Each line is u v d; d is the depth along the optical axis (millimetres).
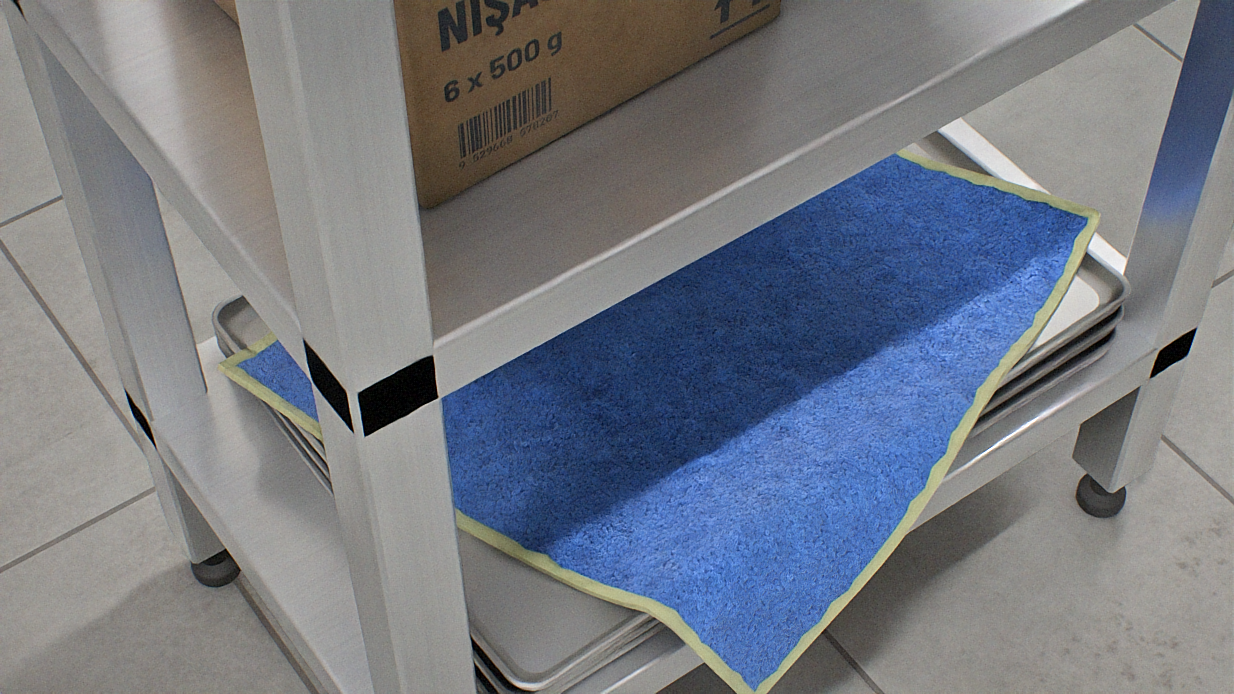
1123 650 1331
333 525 1155
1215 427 1449
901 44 896
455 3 761
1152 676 1318
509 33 791
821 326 1199
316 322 765
